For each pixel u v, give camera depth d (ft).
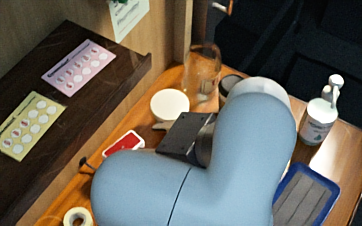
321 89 7.305
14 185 1.595
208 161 2.105
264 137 1.230
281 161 1.237
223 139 1.266
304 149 3.182
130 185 1.250
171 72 3.572
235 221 1.194
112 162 1.305
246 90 1.687
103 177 1.285
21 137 1.714
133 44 2.885
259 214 1.206
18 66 1.932
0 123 1.753
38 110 1.792
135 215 1.245
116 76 1.912
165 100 3.059
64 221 2.747
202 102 3.405
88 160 3.081
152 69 3.354
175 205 1.221
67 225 2.732
